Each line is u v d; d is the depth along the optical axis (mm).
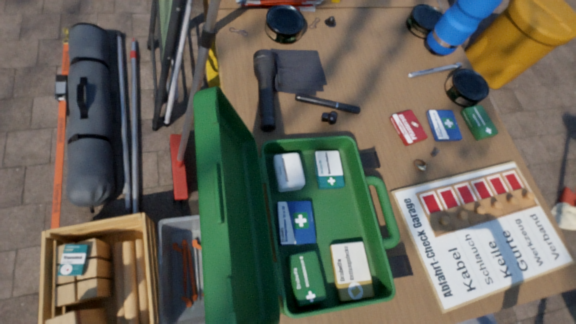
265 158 544
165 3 991
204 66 722
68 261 940
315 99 605
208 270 274
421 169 584
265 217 450
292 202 505
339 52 685
